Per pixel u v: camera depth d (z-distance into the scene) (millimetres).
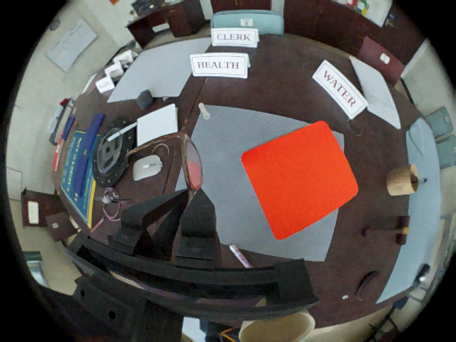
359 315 164
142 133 378
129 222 67
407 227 177
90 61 1502
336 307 206
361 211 264
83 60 1287
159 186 346
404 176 184
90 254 52
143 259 55
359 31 711
